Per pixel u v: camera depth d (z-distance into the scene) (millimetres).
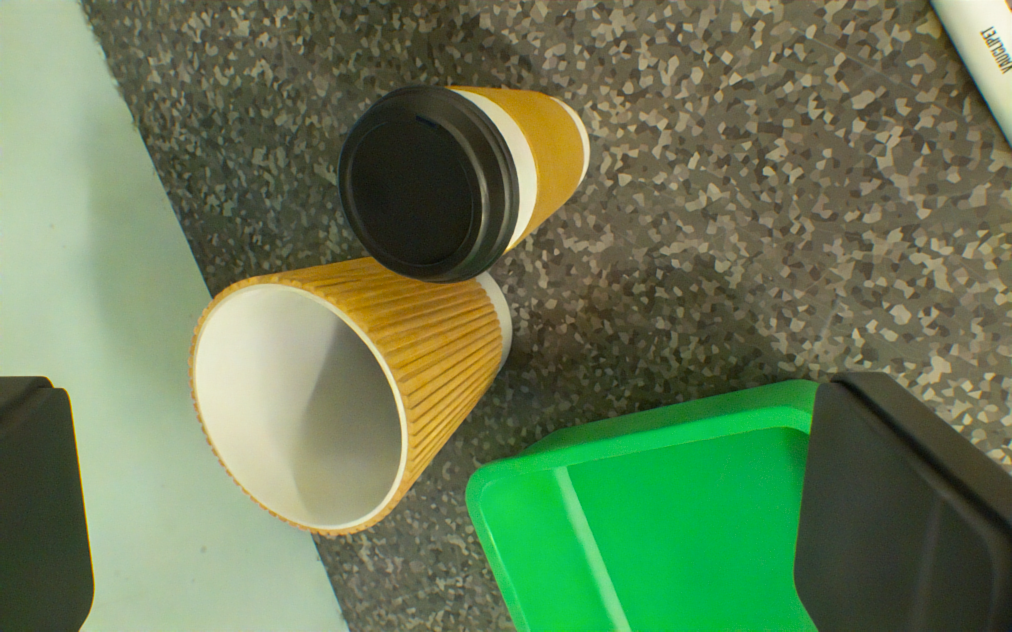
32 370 406
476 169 275
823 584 109
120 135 472
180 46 452
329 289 318
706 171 353
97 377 431
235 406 372
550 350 410
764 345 364
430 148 282
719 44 337
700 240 363
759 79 335
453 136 274
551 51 367
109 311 444
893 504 91
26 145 428
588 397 408
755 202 349
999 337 326
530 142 303
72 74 457
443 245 292
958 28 290
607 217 378
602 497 417
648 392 394
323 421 400
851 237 337
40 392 100
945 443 90
